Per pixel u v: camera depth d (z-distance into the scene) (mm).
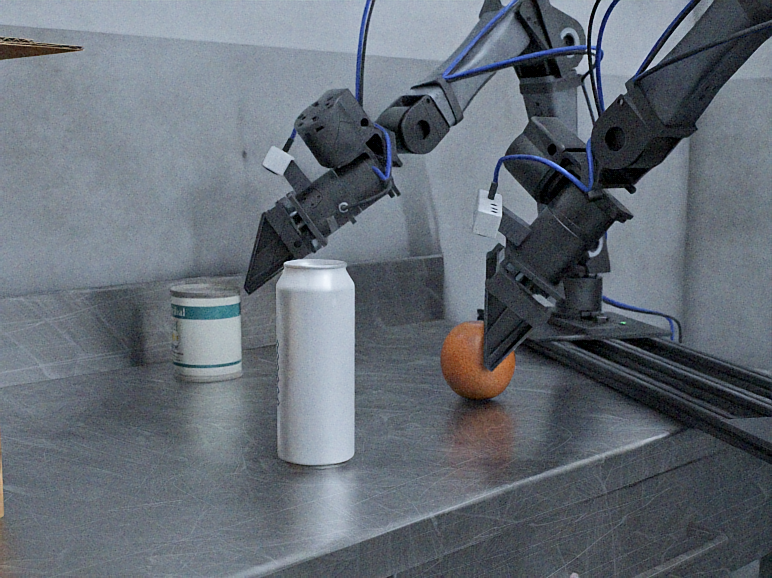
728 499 1176
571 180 1079
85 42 1291
